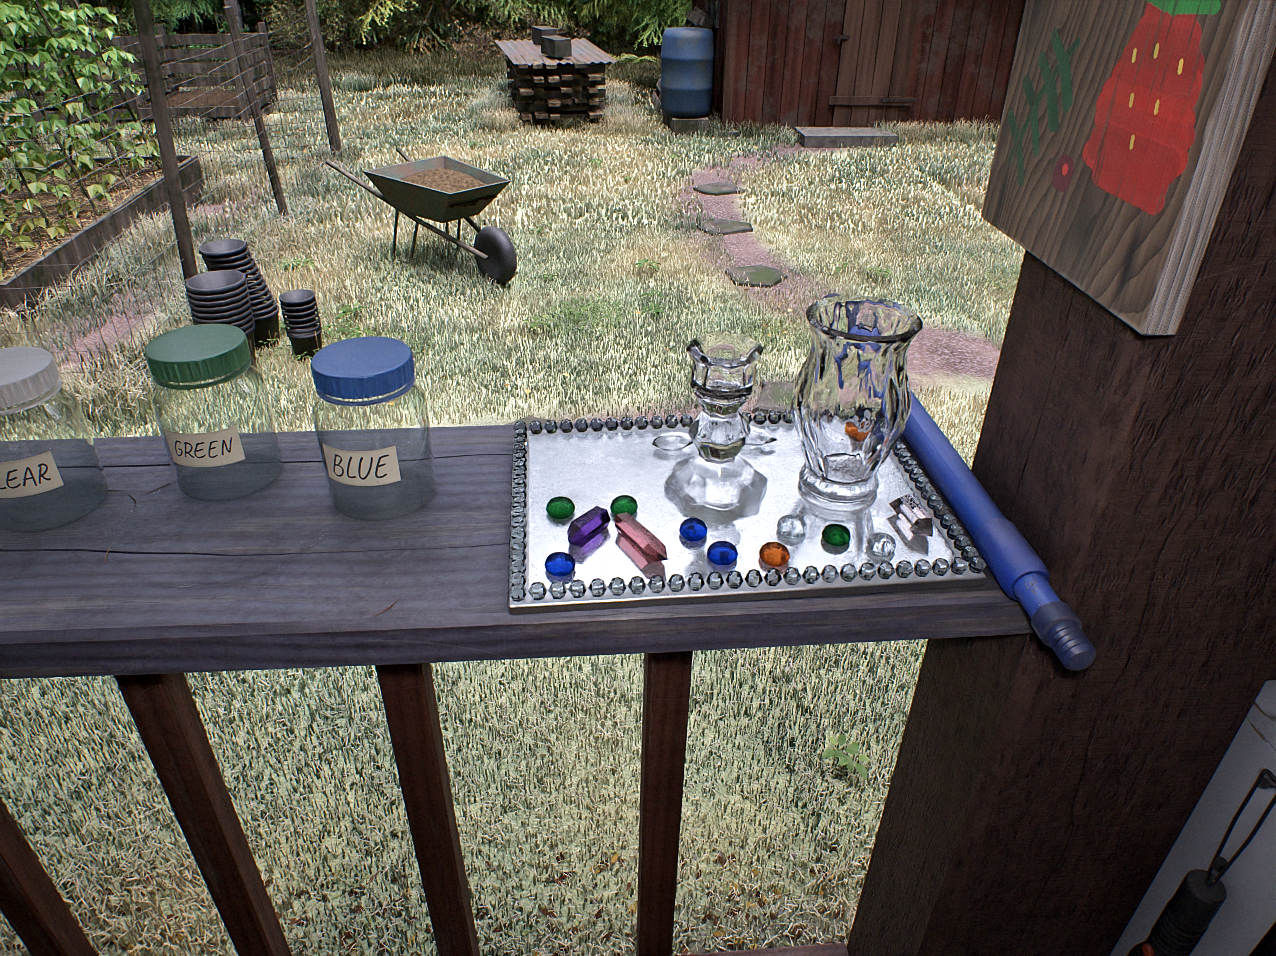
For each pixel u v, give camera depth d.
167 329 4.885
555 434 0.675
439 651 0.522
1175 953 0.682
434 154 8.662
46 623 0.502
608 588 0.523
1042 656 0.559
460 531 0.583
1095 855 0.684
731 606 0.525
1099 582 0.525
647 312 5.333
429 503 0.610
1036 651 0.561
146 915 2.092
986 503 0.569
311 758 2.502
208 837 0.806
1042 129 0.486
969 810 0.655
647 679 0.740
